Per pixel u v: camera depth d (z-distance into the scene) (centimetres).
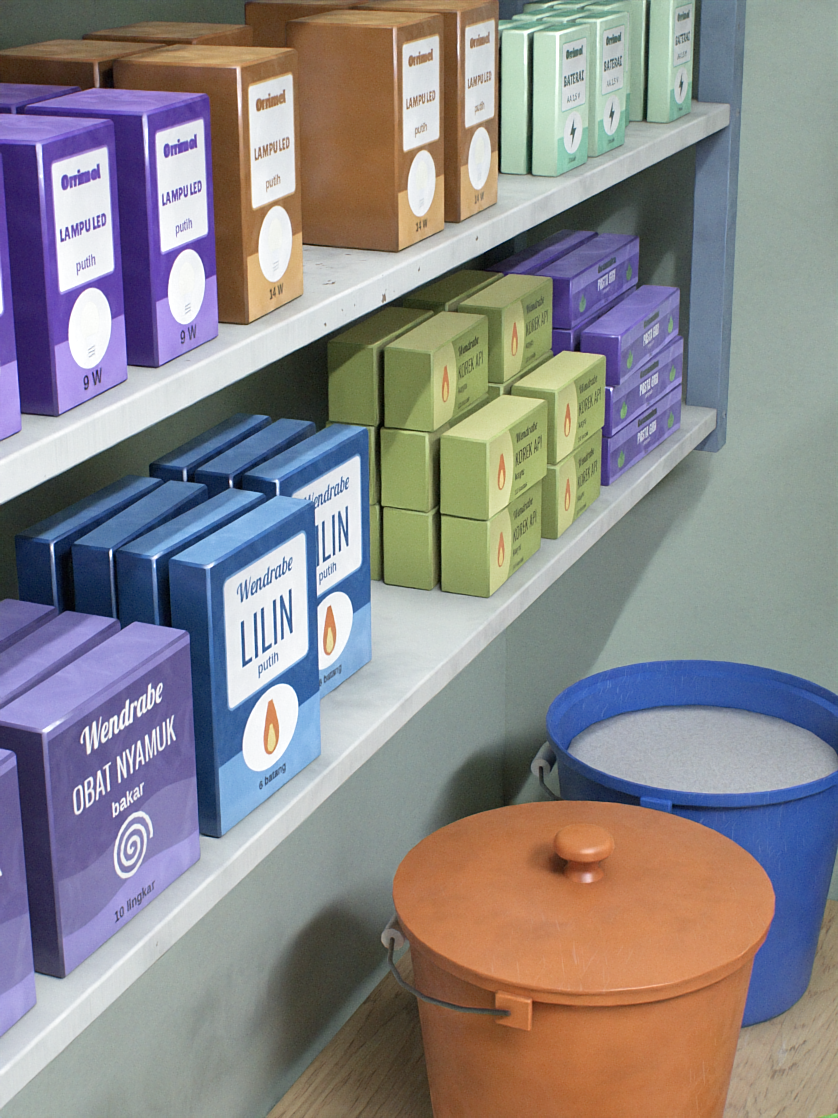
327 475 119.1
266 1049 165.9
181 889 101.9
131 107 91.2
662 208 183.7
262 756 109.5
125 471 133.6
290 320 102.6
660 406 168.1
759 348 184.2
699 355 178.3
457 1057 145.5
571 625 201.0
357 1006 182.3
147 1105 148.4
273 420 151.9
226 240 100.0
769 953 172.5
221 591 102.9
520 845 153.4
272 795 111.3
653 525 194.1
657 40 158.3
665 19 157.5
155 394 91.5
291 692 111.4
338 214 117.2
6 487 81.8
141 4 127.6
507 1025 138.9
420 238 119.2
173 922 99.9
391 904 186.4
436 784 192.6
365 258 115.4
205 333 97.7
